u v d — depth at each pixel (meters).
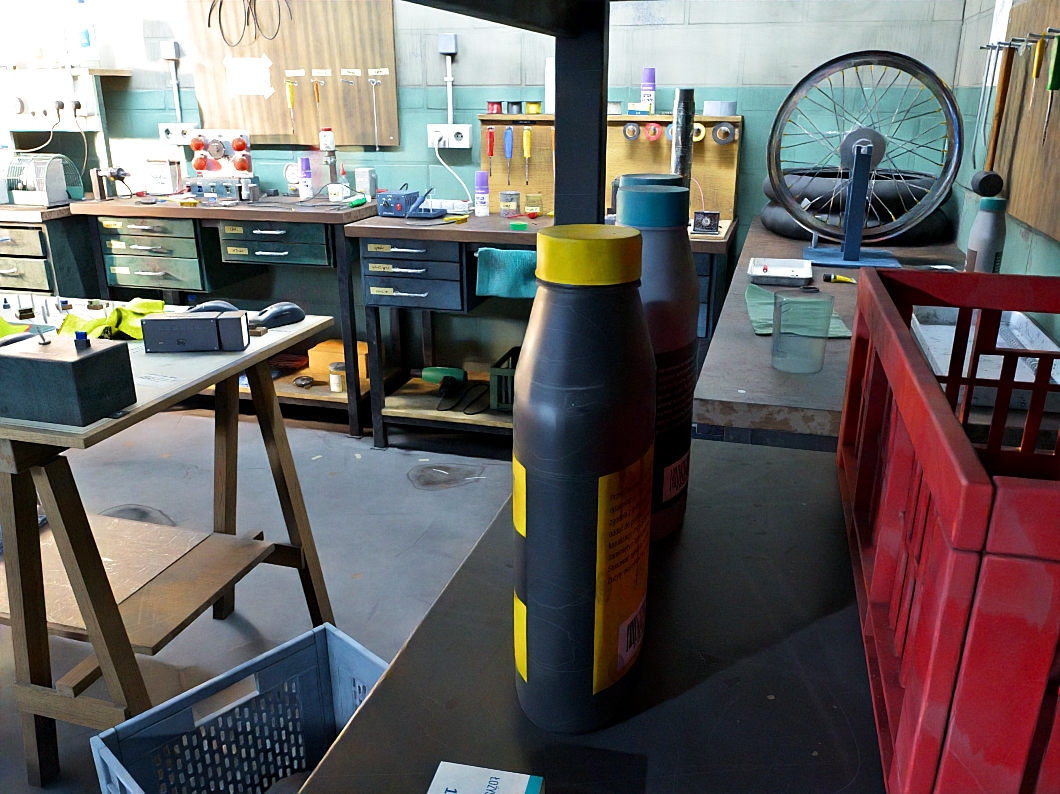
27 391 1.298
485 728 0.420
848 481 0.605
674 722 0.424
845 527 0.615
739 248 3.221
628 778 0.389
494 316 3.586
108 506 2.813
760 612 0.514
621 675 0.415
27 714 1.594
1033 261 1.779
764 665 0.466
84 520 1.441
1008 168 1.975
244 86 3.534
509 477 3.029
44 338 1.349
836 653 0.476
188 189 3.515
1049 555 0.287
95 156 3.864
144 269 3.382
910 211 2.237
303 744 1.486
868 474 0.554
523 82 3.240
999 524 0.288
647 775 0.390
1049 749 0.319
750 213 3.168
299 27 3.389
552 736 0.415
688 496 0.663
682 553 0.580
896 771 0.350
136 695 1.526
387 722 0.424
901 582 0.428
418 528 2.674
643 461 0.389
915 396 0.385
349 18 3.322
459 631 0.496
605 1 0.658
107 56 3.683
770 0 2.920
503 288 2.801
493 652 0.477
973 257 1.667
